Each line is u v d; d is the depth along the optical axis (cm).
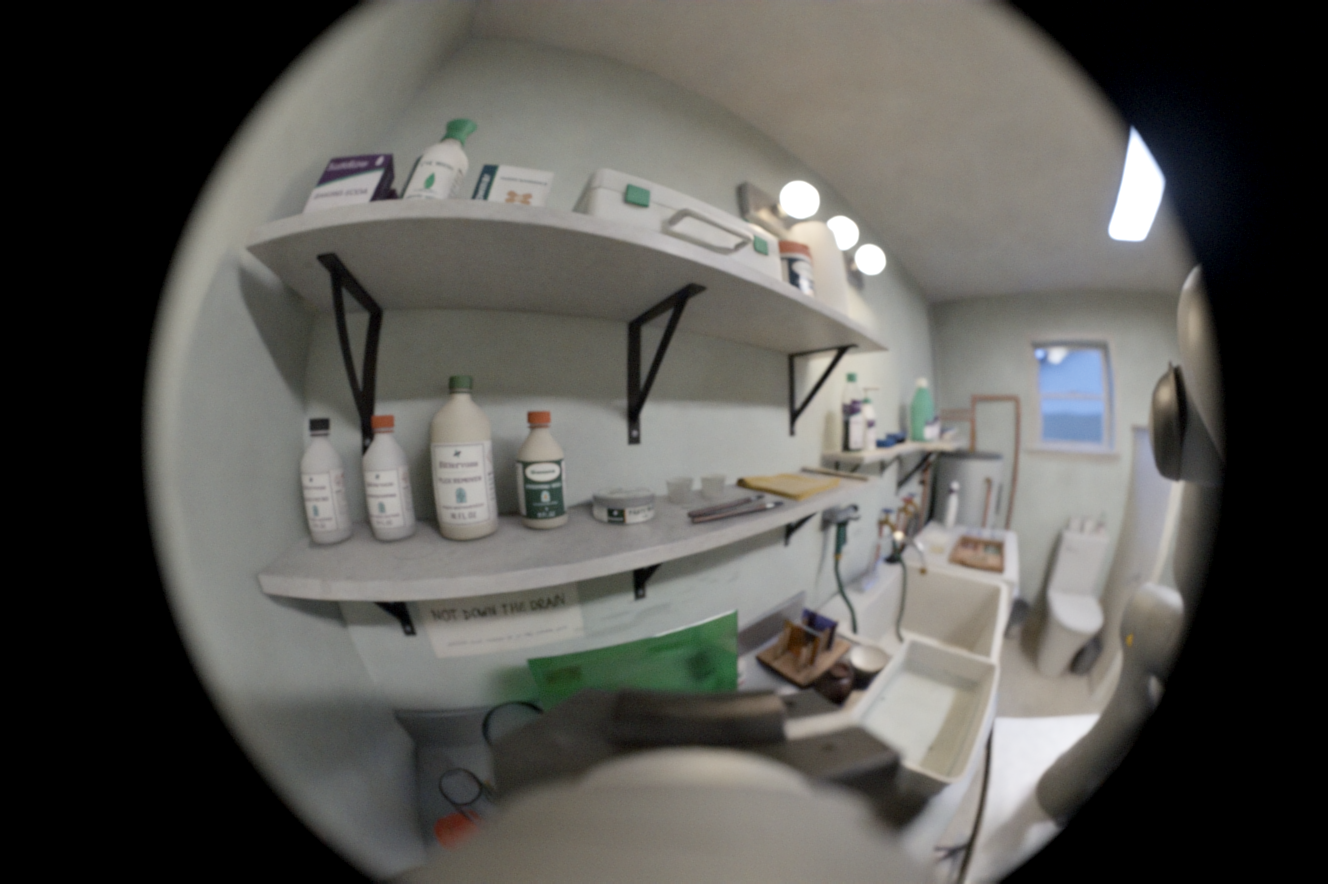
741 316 43.7
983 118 25.6
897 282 124.1
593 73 35.3
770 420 66.0
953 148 44.9
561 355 41.3
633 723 7.2
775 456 67.4
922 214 87.7
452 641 31.5
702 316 44.2
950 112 31.4
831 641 62.1
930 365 161.0
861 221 101.7
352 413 24.5
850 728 6.4
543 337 39.7
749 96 51.2
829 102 47.4
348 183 10.3
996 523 142.2
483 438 28.4
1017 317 120.6
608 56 35.5
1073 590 68.9
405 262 18.1
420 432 30.7
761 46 32.0
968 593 75.5
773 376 66.1
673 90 47.1
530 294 32.1
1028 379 120.0
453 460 25.5
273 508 11.8
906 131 47.9
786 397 68.9
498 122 28.6
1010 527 131.9
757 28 26.1
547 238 21.0
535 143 33.6
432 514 31.7
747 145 61.5
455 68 18.1
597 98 37.5
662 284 32.6
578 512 40.2
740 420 60.9
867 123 51.1
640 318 43.6
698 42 32.5
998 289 123.1
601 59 35.0
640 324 46.5
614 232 22.4
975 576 78.1
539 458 31.9
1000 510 140.5
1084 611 47.7
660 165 47.6
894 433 92.6
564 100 34.0
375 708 17.7
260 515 9.3
